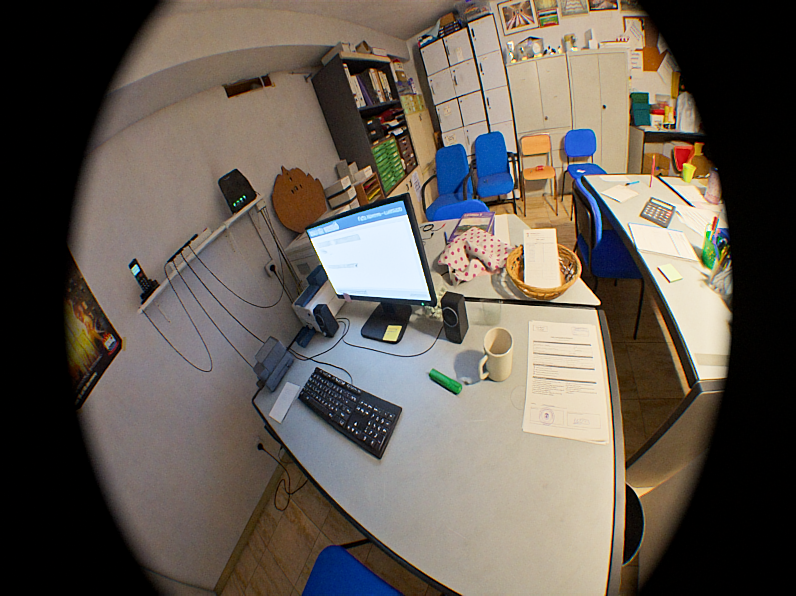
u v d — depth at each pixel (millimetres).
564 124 1917
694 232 395
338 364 809
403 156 2248
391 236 593
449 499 381
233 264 1112
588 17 1216
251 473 1120
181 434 766
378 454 499
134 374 577
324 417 640
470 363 594
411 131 2354
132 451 502
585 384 395
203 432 884
